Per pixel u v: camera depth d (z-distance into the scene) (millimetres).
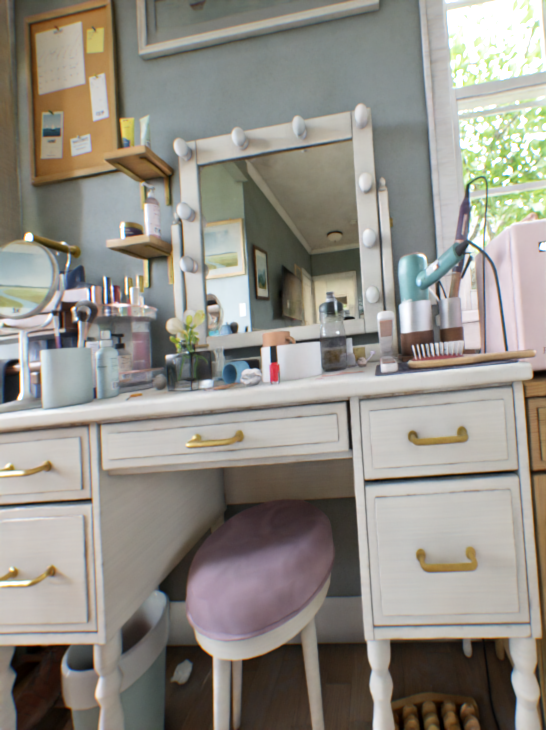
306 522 731
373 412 510
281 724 777
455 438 463
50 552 566
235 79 1058
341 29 1023
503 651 870
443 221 965
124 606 599
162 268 1073
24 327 851
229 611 533
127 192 1092
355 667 893
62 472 566
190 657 979
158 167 1021
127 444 554
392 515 504
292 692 847
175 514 760
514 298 601
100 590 558
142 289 883
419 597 497
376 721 517
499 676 829
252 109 1050
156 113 1086
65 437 570
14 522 575
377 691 512
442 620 496
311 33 1033
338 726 759
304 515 763
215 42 1058
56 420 551
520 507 487
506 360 511
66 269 1017
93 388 693
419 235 985
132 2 1103
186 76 1077
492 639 925
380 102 1005
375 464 508
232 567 602
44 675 824
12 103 1081
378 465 508
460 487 497
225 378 658
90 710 644
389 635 506
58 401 573
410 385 488
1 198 1013
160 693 754
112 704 571
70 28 1117
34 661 1002
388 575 503
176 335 1063
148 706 713
